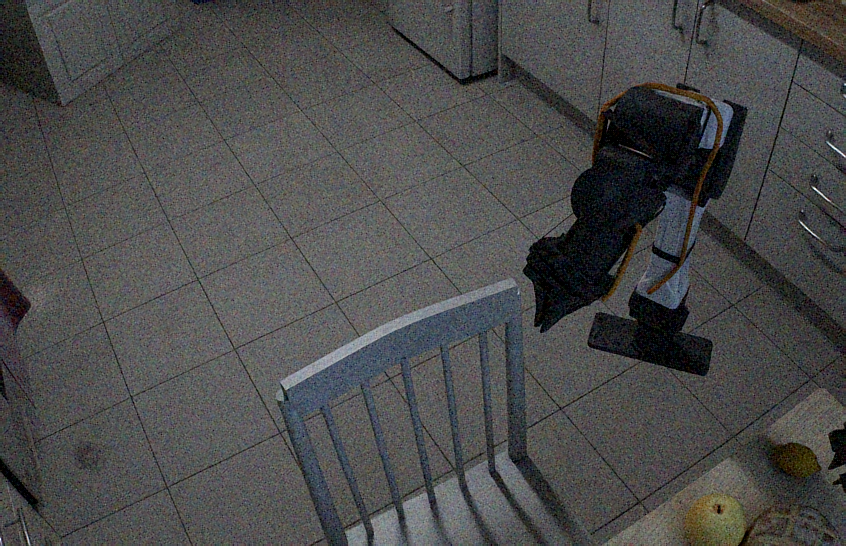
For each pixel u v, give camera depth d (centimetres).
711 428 194.0
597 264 73.3
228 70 328.4
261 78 321.5
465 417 201.8
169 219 262.4
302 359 217.8
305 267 242.5
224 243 252.3
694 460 188.1
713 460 187.5
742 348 210.9
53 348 225.2
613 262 73.9
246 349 221.3
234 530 182.5
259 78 321.7
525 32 274.7
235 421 204.5
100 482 192.8
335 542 128.1
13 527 133.7
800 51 170.3
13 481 149.0
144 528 183.4
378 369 112.4
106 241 257.0
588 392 204.8
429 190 264.2
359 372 110.1
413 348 113.6
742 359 208.3
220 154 286.0
